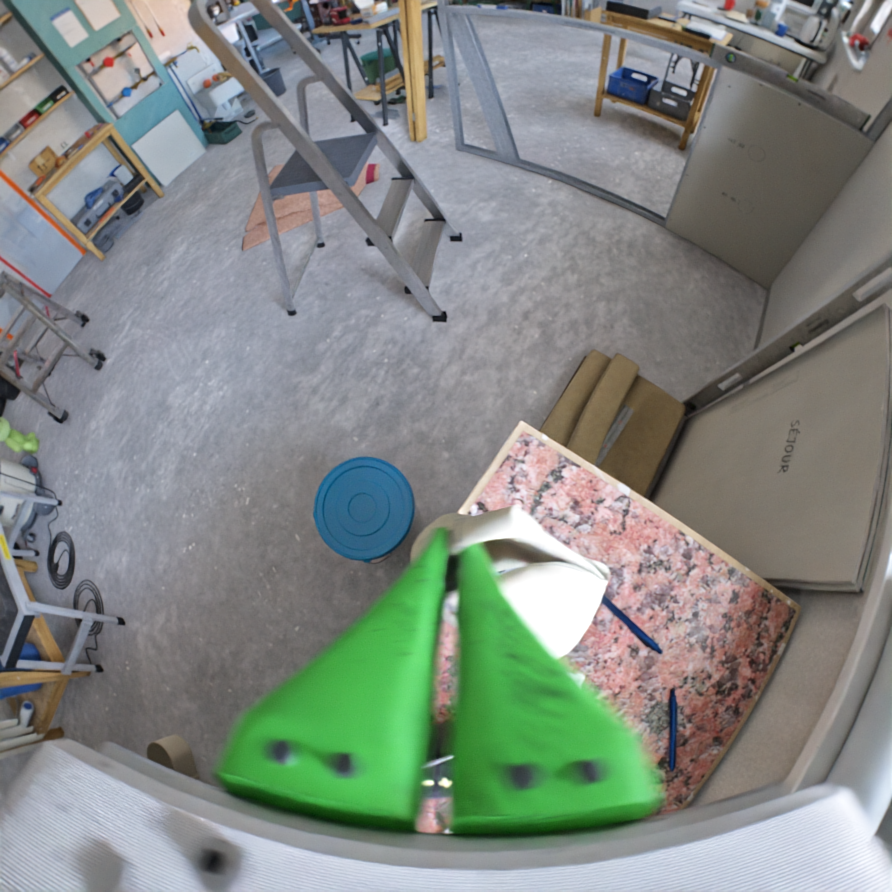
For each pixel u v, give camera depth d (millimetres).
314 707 53
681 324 1442
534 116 2024
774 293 1328
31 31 905
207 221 2020
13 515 1293
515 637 72
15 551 1275
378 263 1678
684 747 405
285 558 1322
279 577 1303
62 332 1465
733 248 1418
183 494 1441
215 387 1578
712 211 1338
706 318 1441
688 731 413
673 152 1831
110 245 2167
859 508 385
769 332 1238
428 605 82
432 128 2050
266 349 1602
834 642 342
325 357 1549
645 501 526
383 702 56
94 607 1324
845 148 698
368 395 1475
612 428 1247
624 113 2010
